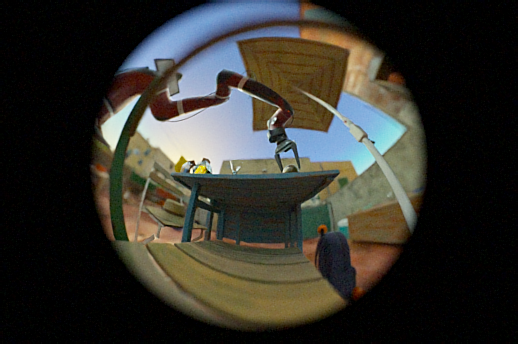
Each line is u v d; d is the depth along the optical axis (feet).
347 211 3.598
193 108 1.206
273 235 2.095
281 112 1.404
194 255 0.310
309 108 4.362
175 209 1.128
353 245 1.419
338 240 0.859
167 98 0.756
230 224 2.400
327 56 1.484
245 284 0.170
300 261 0.359
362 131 0.784
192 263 0.222
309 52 1.525
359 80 1.579
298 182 0.946
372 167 2.162
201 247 0.498
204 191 1.527
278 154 1.496
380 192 1.564
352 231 1.857
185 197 9.405
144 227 1.304
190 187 1.401
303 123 4.750
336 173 0.791
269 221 2.374
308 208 5.888
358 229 1.597
